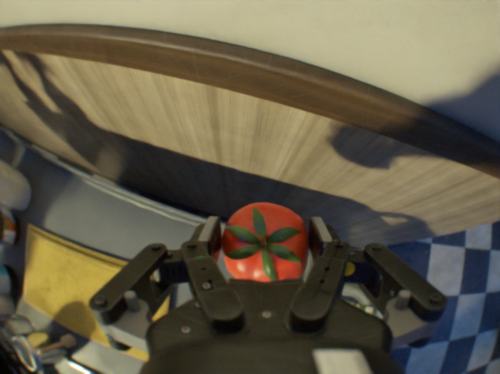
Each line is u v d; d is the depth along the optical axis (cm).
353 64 18.3
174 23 17.2
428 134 21.0
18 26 15.3
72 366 19.1
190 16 16.5
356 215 56.2
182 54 18.3
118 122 36.9
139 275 8.8
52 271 25.0
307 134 28.5
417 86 18.4
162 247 11.4
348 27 15.3
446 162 27.0
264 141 32.2
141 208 33.9
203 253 11.4
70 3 14.4
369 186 38.7
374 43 15.9
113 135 43.6
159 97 27.3
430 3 11.8
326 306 7.2
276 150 33.9
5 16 13.1
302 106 21.8
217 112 28.1
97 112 35.1
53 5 14.2
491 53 13.0
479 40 12.6
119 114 33.9
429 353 101.2
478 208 38.5
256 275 14.2
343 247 12.5
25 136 87.9
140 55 18.9
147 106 29.9
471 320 111.9
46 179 30.8
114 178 95.6
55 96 32.6
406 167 30.4
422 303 7.7
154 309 9.3
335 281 9.0
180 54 18.3
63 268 25.9
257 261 14.4
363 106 19.9
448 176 30.0
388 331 6.8
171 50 17.9
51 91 31.1
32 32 15.6
